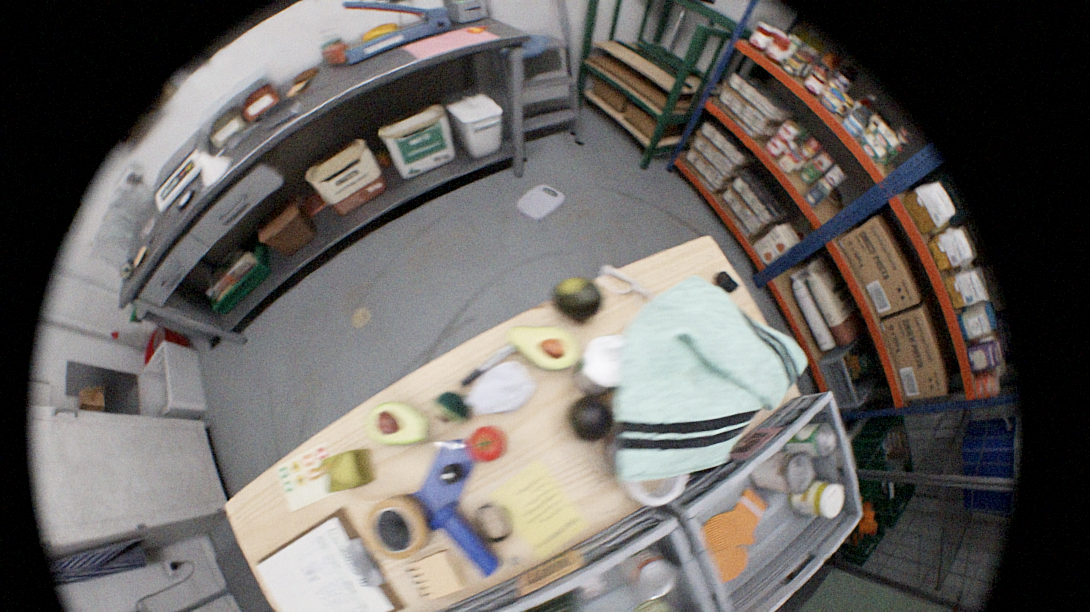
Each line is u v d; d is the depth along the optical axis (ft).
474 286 4.685
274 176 2.364
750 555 1.668
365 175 3.540
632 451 1.360
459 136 3.900
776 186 3.852
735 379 1.344
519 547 1.719
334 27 1.425
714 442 1.391
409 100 3.501
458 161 4.142
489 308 4.666
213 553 4.368
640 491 1.574
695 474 1.604
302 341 4.656
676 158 4.378
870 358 3.487
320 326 4.667
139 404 3.572
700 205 4.788
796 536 1.671
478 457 1.609
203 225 2.147
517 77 2.593
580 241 4.726
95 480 1.574
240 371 4.638
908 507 3.486
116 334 2.717
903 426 2.983
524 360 1.771
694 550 1.437
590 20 2.472
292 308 4.691
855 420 4.016
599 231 4.738
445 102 3.306
